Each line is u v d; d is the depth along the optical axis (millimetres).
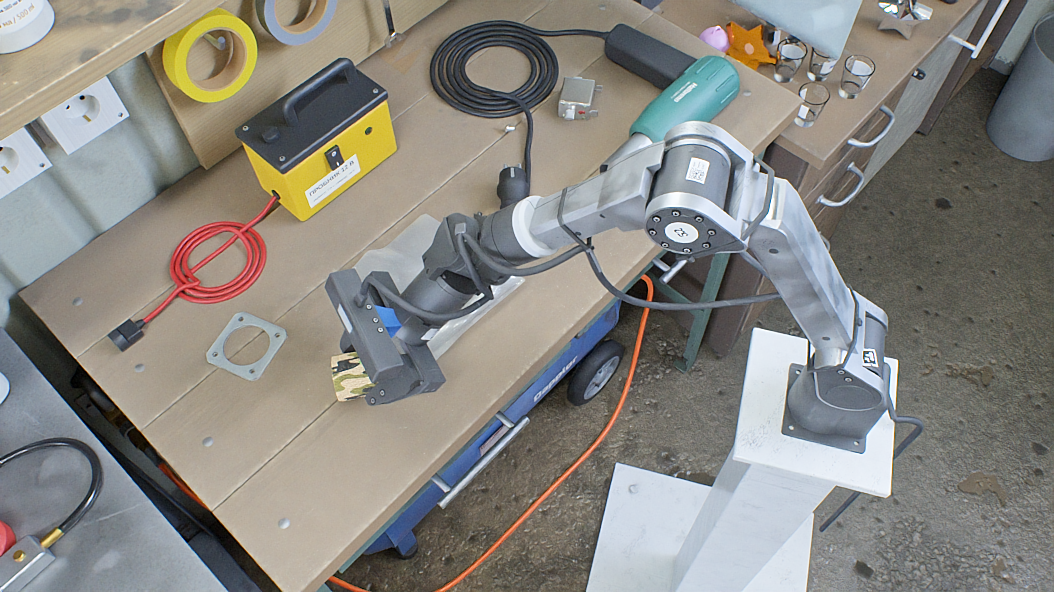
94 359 1022
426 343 926
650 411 1923
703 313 1744
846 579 1725
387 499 926
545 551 1763
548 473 1851
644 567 1730
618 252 1091
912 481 1829
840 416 896
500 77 1258
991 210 2202
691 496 1805
